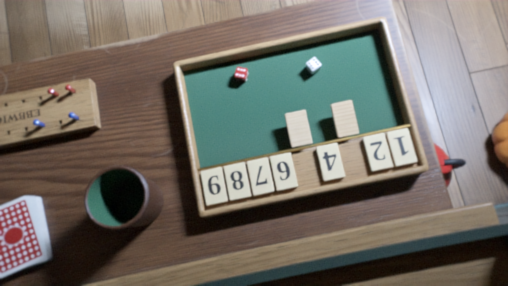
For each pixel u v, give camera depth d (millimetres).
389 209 607
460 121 1530
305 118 605
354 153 603
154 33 1667
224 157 626
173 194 629
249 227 613
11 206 623
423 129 627
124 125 655
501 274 468
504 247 473
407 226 483
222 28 677
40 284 615
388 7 667
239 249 608
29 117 644
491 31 1588
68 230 628
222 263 487
